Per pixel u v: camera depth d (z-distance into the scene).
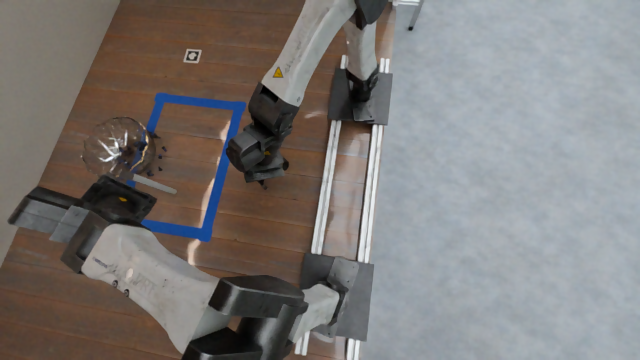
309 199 0.725
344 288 0.526
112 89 0.866
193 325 0.213
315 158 0.757
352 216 0.705
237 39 0.889
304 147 0.768
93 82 0.878
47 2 0.746
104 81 0.877
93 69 0.893
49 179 0.791
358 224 0.699
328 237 0.695
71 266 0.272
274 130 0.421
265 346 0.250
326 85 0.820
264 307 0.235
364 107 0.739
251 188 0.744
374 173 0.702
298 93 0.404
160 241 0.720
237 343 0.237
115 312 0.677
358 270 0.634
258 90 0.403
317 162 0.753
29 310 0.692
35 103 0.753
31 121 0.750
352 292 0.621
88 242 0.282
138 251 0.260
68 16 0.805
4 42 0.668
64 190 0.779
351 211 0.709
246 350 0.232
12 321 0.687
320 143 0.768
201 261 0.698
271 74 0.388
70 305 0.689
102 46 0.918
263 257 0.691
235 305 0.211
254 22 0.905
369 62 0.568
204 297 0.218
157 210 0.744
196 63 0.873
